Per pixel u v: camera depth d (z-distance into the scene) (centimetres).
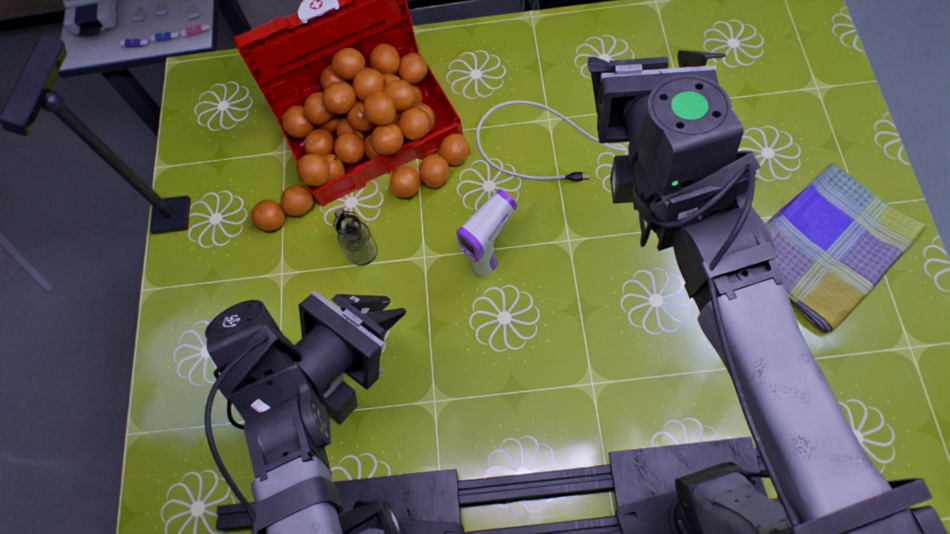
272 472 57.2
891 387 93.7
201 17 133.2
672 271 102.7
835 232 101.8
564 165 111.1
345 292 105.1
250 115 119.5
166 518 93.7
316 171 103.7
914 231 100.2
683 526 79.6
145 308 106.4
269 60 104.9
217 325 64.4
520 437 94.7
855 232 101.6
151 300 106.9
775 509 60.3
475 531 87.5
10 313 199.8
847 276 99.1
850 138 109.4
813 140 109.8
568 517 90.2
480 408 96.6
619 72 60.3
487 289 103.6
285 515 54.9
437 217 109.0
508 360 99.1
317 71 113.1
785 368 47.9
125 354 192.2
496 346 100.0
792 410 46.7
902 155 107.6
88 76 233.3
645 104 59.8
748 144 110.3
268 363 63.7
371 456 95.1
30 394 189.5
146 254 110.1
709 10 121.6
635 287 102.1
